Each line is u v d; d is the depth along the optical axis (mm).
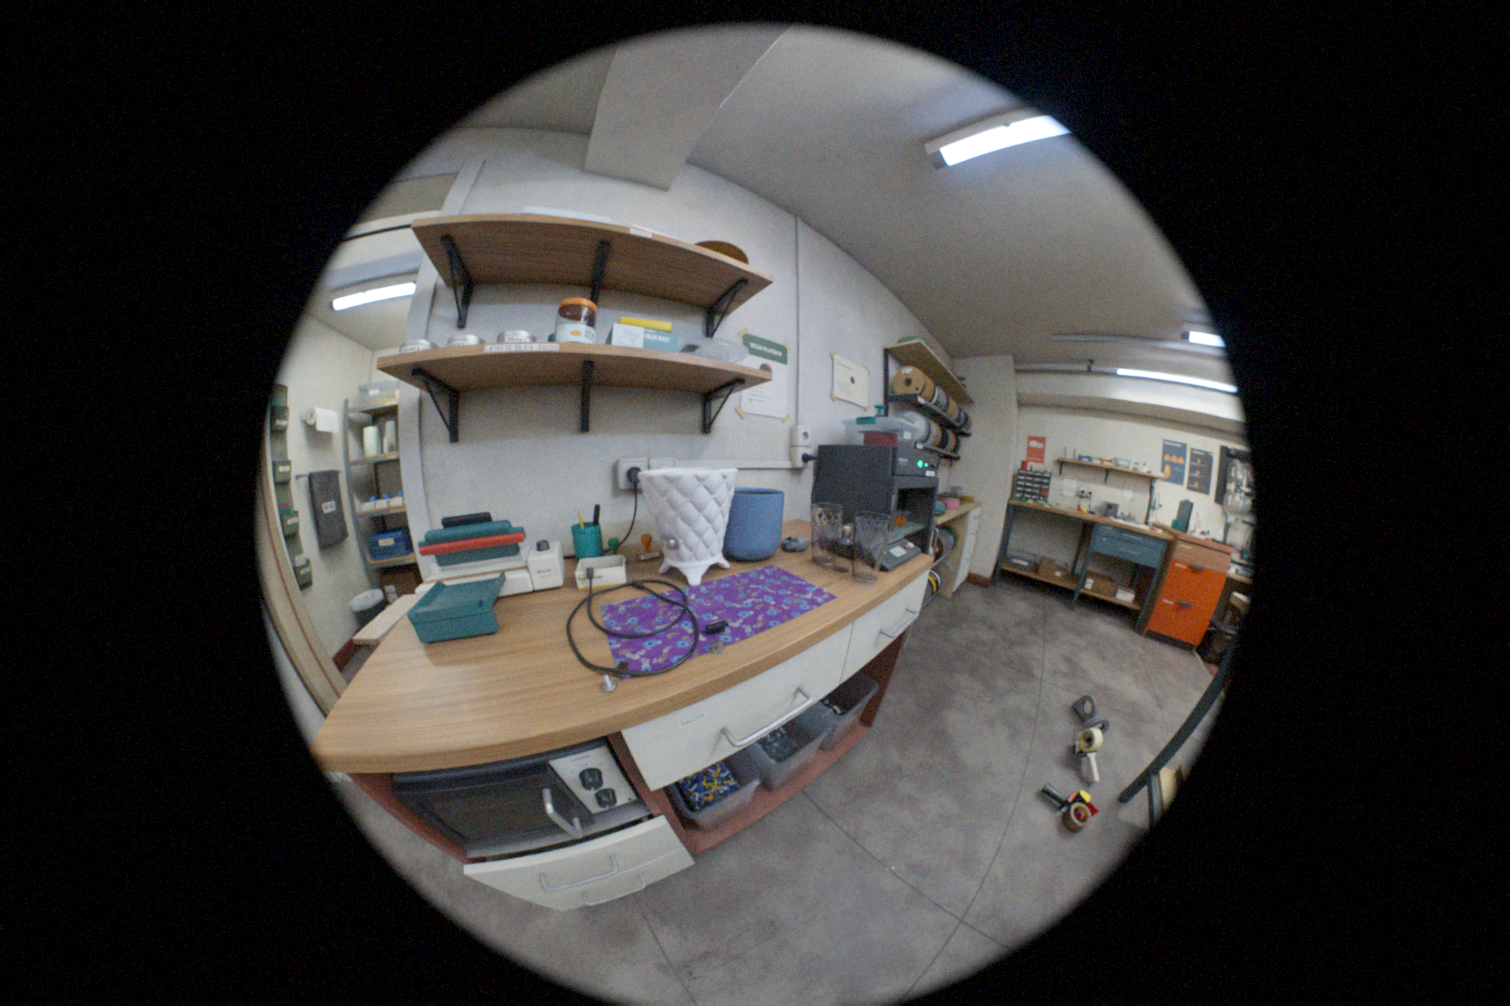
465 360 276
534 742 163
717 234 656
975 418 2043
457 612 240
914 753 774
